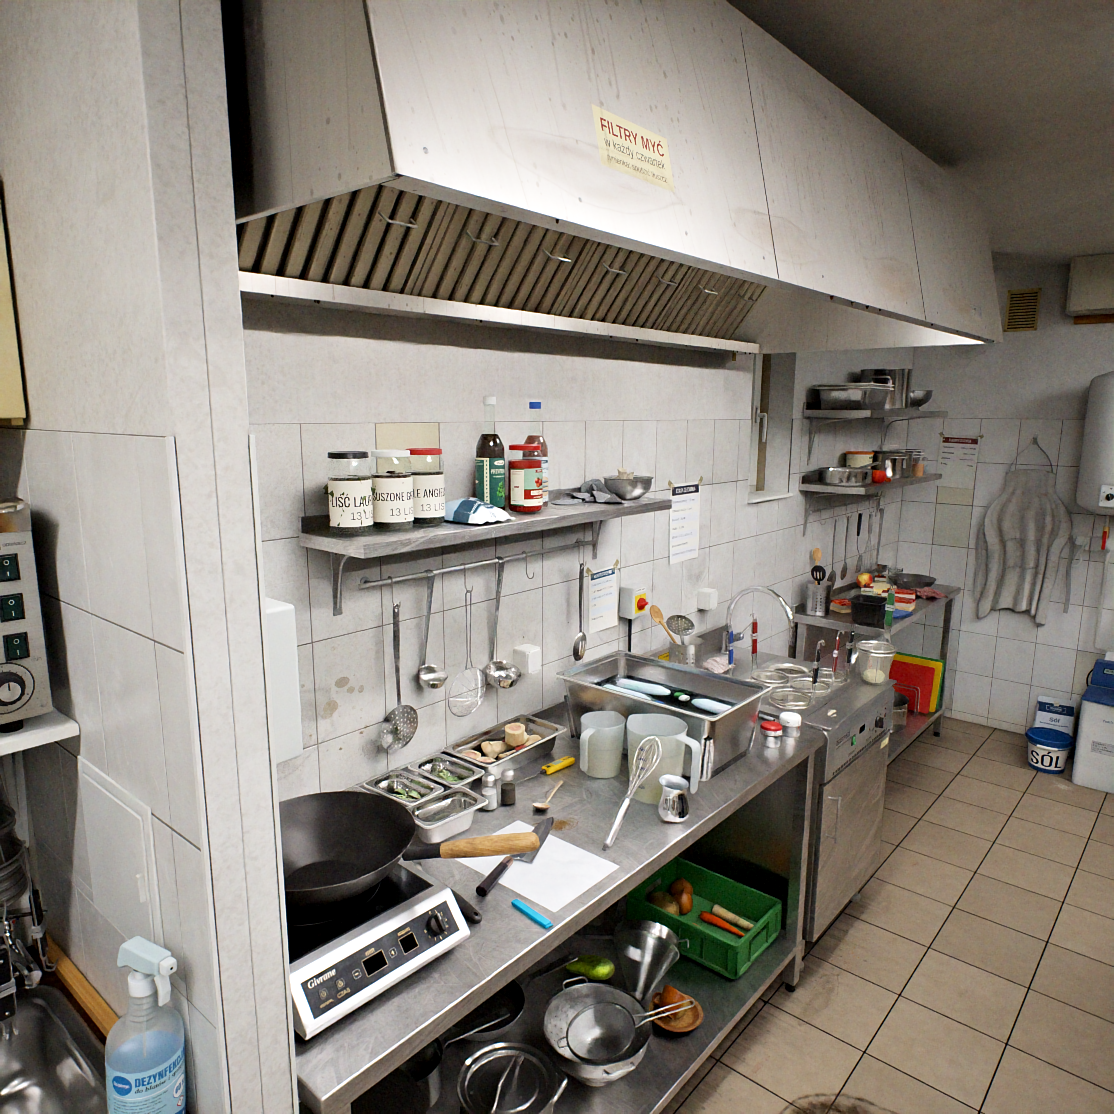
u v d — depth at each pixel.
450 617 2.175
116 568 1.027
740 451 3.290
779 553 3.693
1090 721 3.942
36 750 1.370
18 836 1.432
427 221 1.706
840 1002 2.531
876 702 2.767
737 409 3.234
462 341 2.088
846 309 2.855
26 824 1.440
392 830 1.539
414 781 1.960
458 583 2.181
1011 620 4.609
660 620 2.859
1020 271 4.345
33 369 1.134
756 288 2.789
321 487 1.820
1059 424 4.323
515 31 0.906
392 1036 1.237
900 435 4.750
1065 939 2.839
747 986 2.343
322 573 1.851
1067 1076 2.253
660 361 2.781
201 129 0.865
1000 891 3.122
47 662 1.264
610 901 1.628
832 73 1.855
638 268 2.281
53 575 1.189
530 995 2.302
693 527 3.076
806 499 3.833
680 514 2.993
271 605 1.081
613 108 1.037
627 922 2.358
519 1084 1.773
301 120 0.844
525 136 0.901
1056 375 4.304
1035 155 2.437
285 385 1.726
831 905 2.682
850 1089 2.206
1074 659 4.431
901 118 2.137
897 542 4.957
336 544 1.699
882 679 2.825
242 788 1.001
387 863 1.468
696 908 2.690
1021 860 3.340
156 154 0.834
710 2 1.269
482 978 1.365
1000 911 2.997
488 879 1.608
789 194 1.426
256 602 0.984
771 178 1.376
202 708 0.948
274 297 1.606
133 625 1.017
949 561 4.783
